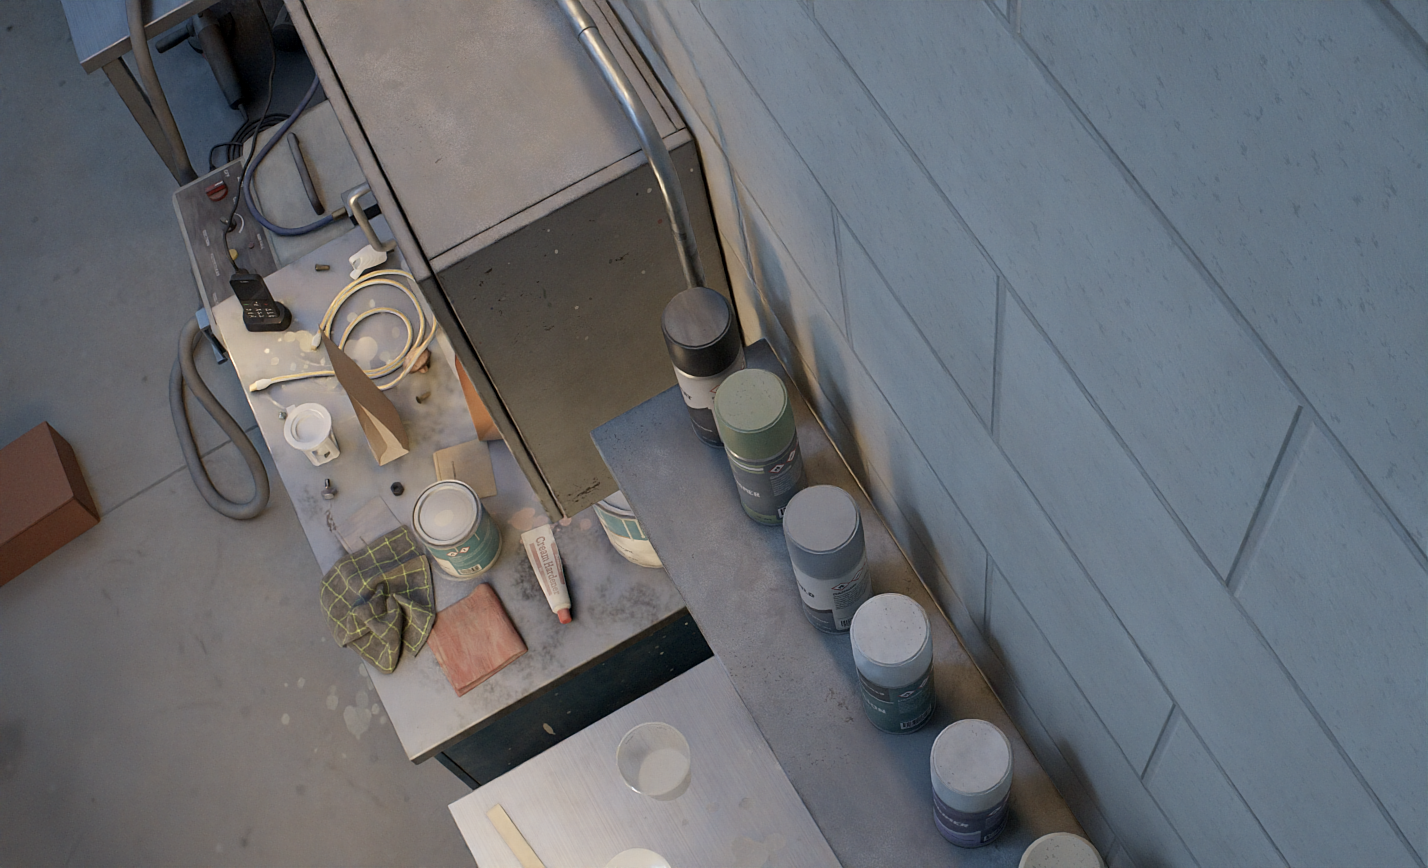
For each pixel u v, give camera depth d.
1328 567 0.671
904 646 1.297
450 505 2.327
